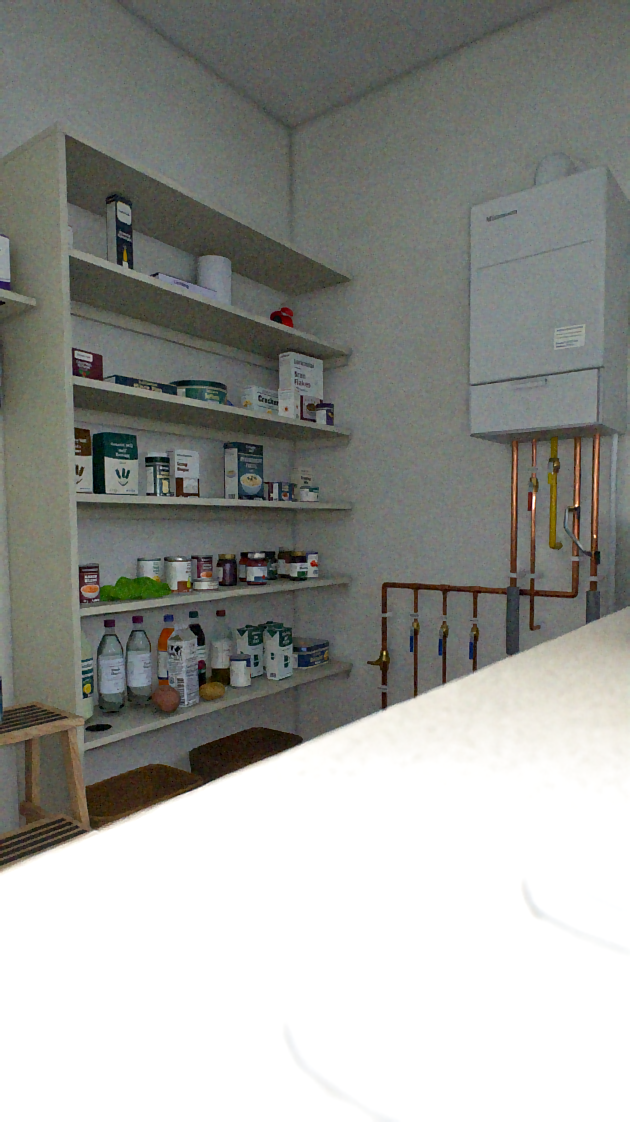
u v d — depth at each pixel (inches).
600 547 84.80
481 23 87.51
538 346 76.39
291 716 116.30
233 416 87.72
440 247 95.65
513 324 78.00
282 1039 3.71
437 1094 3.15
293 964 4.35
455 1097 3.12
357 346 105.11
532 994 4.05
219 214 82.45
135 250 87.06
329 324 108.11
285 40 90.33
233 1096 3.34
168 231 87.10
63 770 70.53
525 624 91.29
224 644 93.46
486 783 7.36
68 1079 3.45
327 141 106.30
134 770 86.88
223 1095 3.35
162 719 77.96
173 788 87.20
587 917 4.53
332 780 7.47
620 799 6.91
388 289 101.17
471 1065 3.30
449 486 96.95
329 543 110.66
